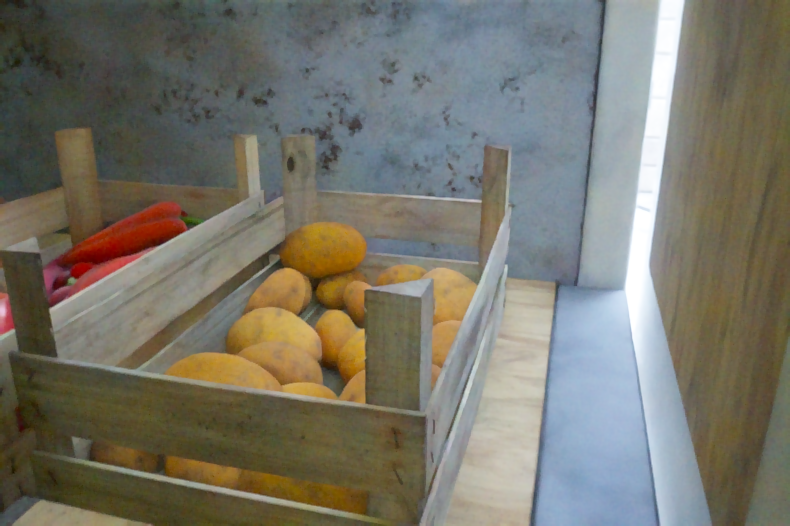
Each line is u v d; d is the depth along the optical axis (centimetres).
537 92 93.7
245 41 102.0
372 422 39.9
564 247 99.8
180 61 105.8
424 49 95.7
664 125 87.3
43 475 49.0
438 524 48.1
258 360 61.0
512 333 83.1
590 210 95.2
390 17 95.4
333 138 103.5
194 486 45.4
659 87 366.6
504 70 93.8
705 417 47.5
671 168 75.1
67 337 51.1
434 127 98.9
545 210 98.7
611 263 96.7
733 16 50.2
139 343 60.4
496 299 76.9
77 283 76.3
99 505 48.4
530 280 100.1
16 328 45.7
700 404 49.5
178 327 71.5
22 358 45.6
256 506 44.5
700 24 64.3
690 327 56.1
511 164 97.8
